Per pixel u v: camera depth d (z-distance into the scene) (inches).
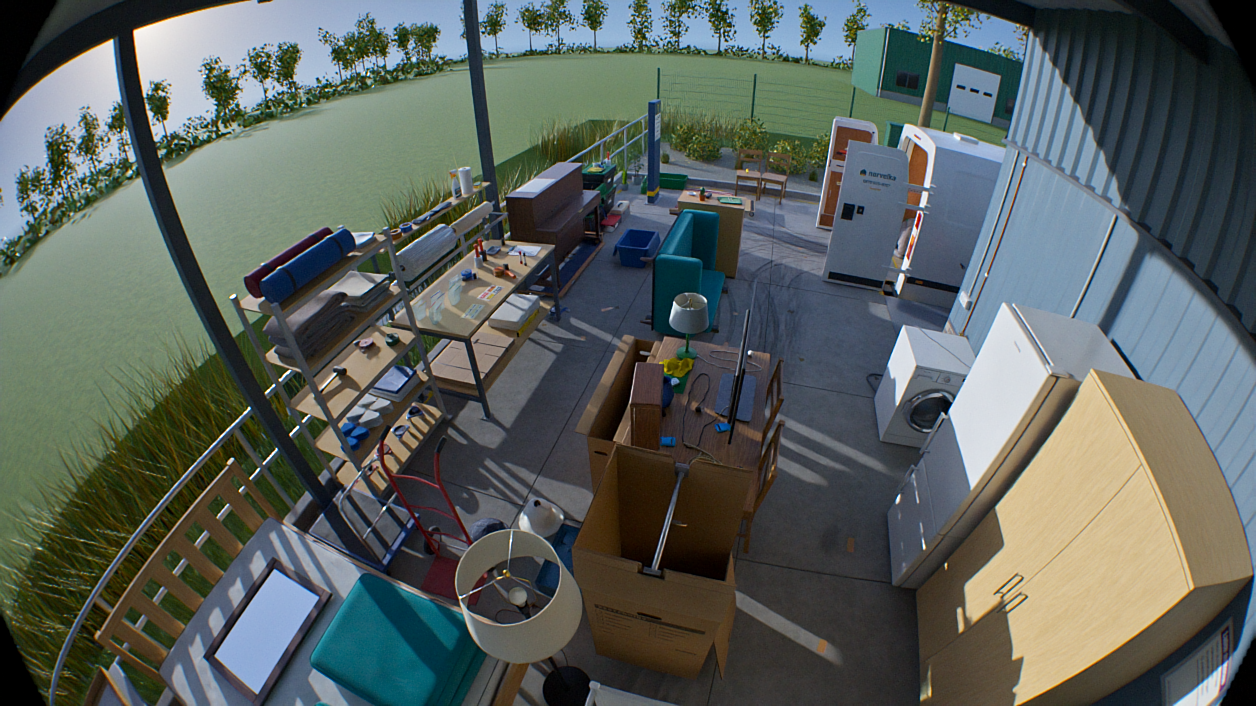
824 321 199.43
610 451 113.71
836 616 98.75
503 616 100.73
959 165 176.56
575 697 85.46
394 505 117.23
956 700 64.07
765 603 103.09
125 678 46.93
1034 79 93.90
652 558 96.29
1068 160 82.44
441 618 71.55
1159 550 31.06
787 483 131.87
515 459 139.98
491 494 129.42
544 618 47.38
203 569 78.65
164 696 62.52
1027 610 54.60
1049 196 93.61
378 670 62.52
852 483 130.57
